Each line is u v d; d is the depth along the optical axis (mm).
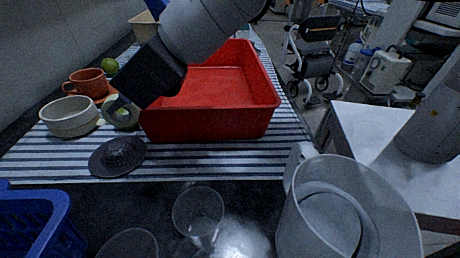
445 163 371
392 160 372
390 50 1157
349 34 2755
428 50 1290
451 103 309
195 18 195
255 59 571
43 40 565
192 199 337
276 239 270
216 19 196
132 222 303
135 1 1197
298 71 1975
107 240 282
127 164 378
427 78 1256
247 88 636
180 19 198
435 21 984
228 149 429
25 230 235
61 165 379
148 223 303
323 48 2019
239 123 406
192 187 355
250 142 449
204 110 370
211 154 416
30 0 526
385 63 1061
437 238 1090
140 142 426
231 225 305
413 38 1049
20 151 402
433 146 347
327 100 2206
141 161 384
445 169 359
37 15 547
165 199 335
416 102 1057
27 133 444
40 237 176
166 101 560
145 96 234
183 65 234
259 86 518
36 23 543
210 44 217
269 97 438
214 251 276
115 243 279
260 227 305
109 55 825
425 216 294
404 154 385
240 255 274
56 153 402
